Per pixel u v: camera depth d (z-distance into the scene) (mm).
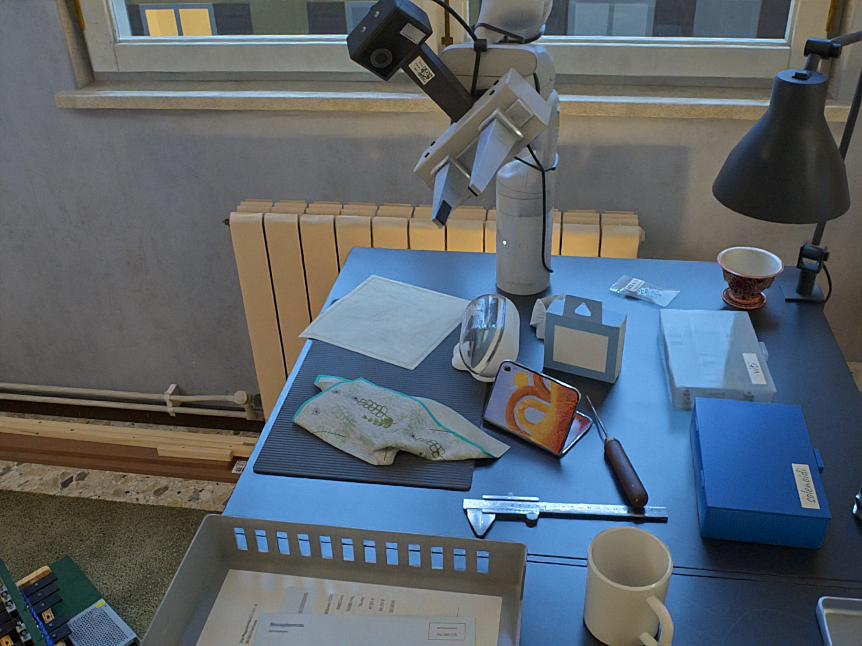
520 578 865
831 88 1636
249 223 1815
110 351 2242
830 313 1857
